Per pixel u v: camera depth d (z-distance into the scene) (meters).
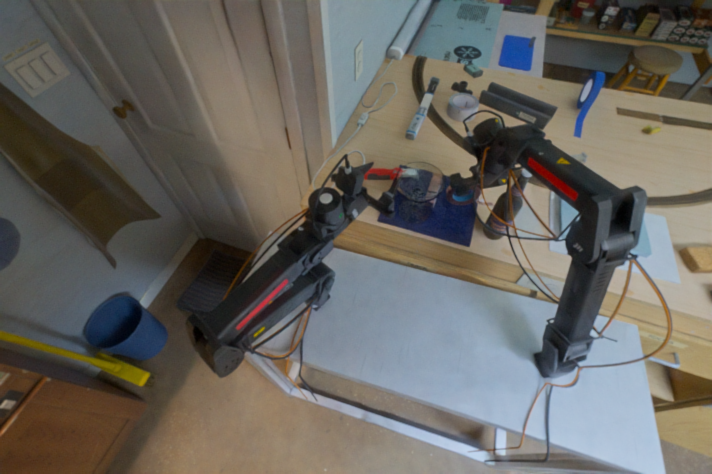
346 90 1.114
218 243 2.168
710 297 0.811
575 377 0.708
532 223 0.933
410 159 1.099
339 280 0.903
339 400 1.631
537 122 1.169
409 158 1.102
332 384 1.674
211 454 1.512
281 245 0.650
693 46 2.439
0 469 1.010
